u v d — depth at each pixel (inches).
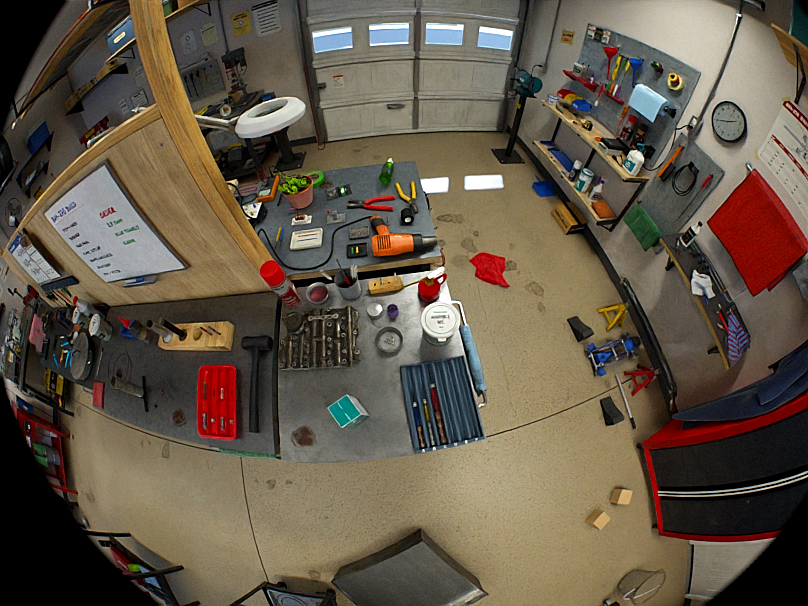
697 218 44.50
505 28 90.04
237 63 68.74
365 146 121.12
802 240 14.46
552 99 80.63
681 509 22.46
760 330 25.96
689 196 45.44
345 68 95.79
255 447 20.79
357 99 108.80
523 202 100.90
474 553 32.97
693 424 33.07
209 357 26.32
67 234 12.17
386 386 27.27
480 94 117.68
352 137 124.81
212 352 26.82
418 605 19.67
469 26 88.64
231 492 35.02
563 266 82.61
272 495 37.65
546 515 38.20
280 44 78.51
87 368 17.27
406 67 101.49
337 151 118.12
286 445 21.73
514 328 68.99
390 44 90.85
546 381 59.90
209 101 85.77
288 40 78.31
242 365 26.59
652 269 61.73
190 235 22.26
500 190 104.49
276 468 42.35
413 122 125.19
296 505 37.37
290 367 26.49
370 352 29.58
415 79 106.35
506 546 33.73
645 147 53.81
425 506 41.00
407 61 99.35
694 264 40.68
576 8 59.93
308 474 42.98
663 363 48.38
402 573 25.77
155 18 5.91
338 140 124.45
